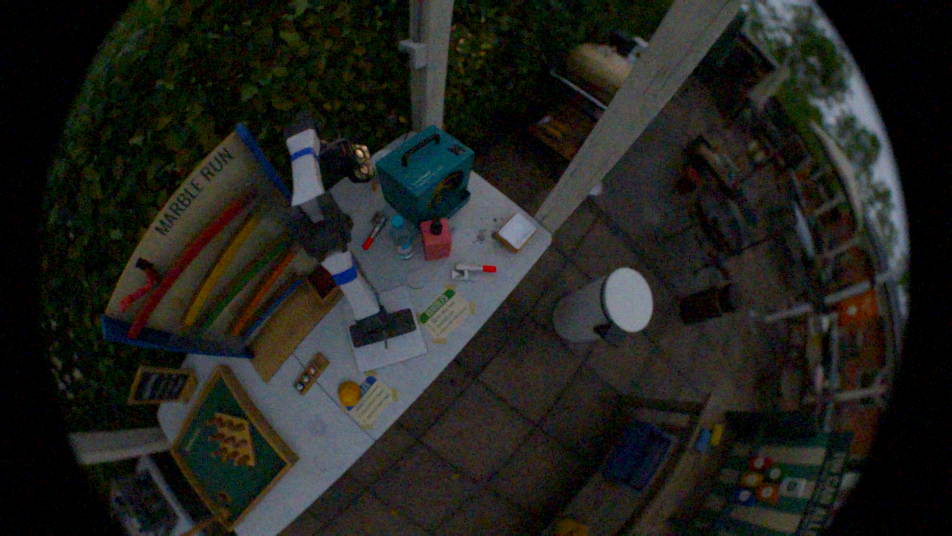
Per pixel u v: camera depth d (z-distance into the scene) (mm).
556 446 1371
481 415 1388
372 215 867
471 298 828
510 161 1955
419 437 1306
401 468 1224
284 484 539
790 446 380
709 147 2156
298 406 644
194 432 487
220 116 497
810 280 2869
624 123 457
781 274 2412
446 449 1298
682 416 1511
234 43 297
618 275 1094
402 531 1069
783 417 445
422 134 740
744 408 1594
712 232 1470
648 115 400
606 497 1120
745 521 326
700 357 1690
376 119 1148
